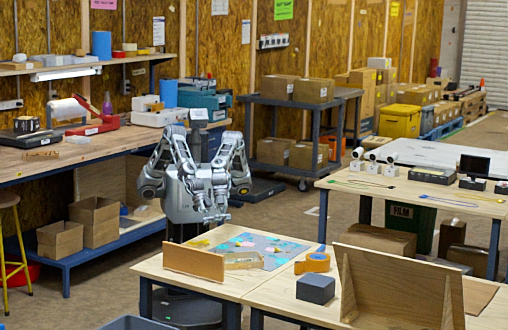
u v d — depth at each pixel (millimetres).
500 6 12421
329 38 9247
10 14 5007
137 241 5821
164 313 3975
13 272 4566
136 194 5854
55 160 4436
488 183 4792
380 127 9151
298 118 8837
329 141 8645
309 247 3515
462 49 12840
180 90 5839
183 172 3419
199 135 3844
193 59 6863
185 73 6788
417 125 9343
